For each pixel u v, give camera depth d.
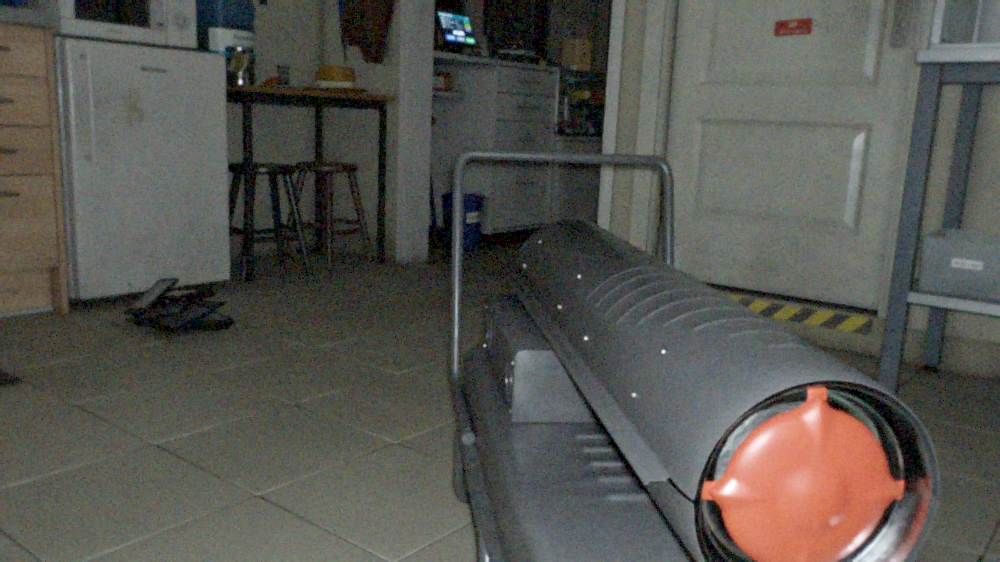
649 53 2.887
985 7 2.242
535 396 1.107
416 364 2.263
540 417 1.114
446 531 1.358
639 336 0.834
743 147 2.795
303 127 3.929
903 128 2.434
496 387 1.251
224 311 2.760
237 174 3.386
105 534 1.306
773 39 2.692
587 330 0.974
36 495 1.426
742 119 2.783
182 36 2.902
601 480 0.944
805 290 2.723
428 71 3.716
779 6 2.668
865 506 0.648
